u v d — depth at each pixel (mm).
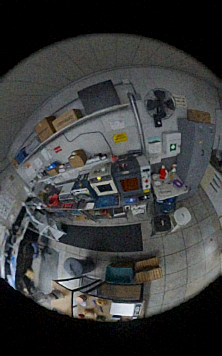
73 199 1417
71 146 1273
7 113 257
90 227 1856
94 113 709
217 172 813
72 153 1193
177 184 1136
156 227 1064
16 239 920
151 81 514
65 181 1849
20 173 1771
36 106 646
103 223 1862
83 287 391
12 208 1317
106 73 497
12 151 1226
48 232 1943
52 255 1286
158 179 1442
